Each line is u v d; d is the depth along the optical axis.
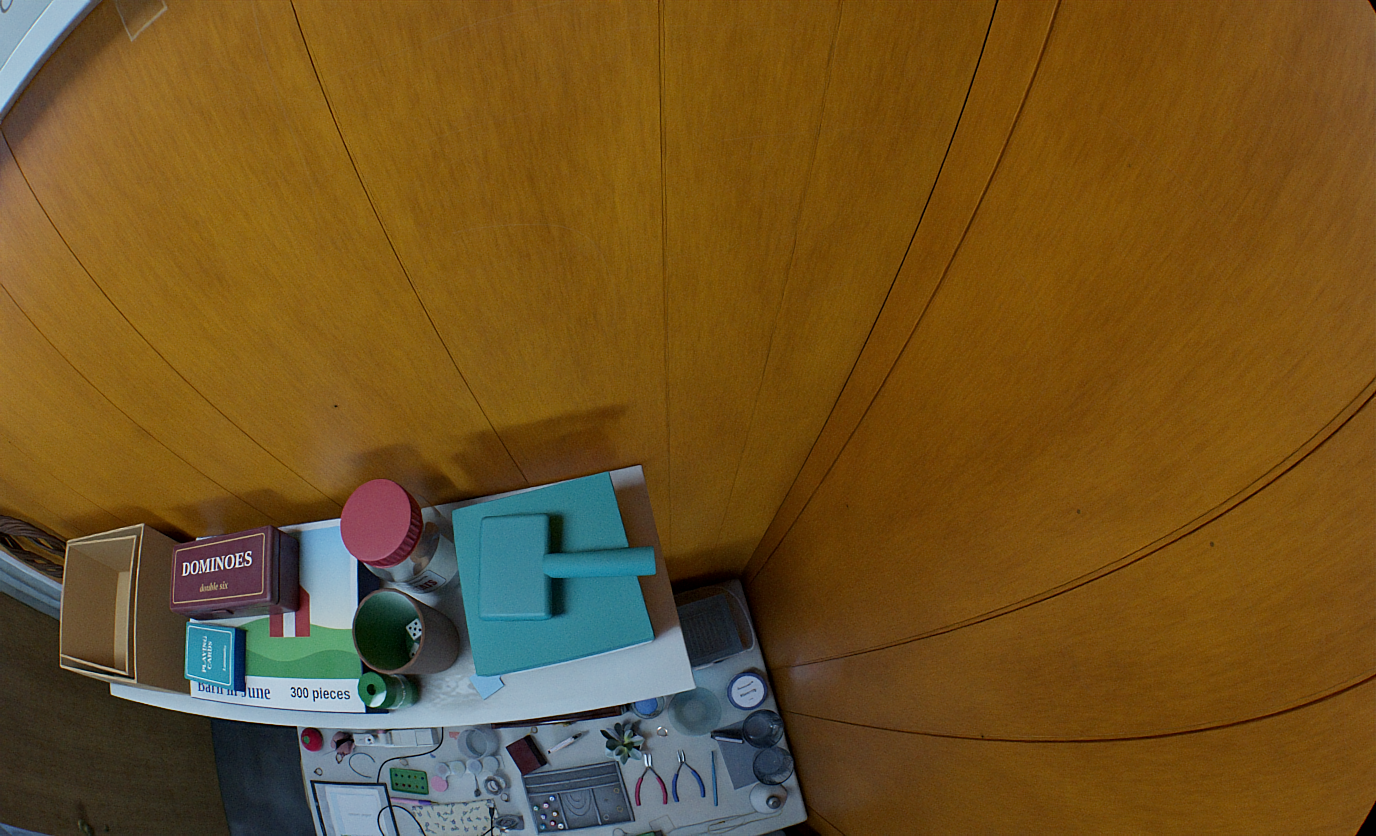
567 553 0.344
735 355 0.376
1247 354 0.093
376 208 0.199
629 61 0.174
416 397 0.324
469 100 0.170
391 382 0.303
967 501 0.299
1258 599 0.084
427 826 0.777
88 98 0.073
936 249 0.282
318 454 0.347
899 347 0.354
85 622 0.277
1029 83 0.165
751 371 0.401
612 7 0.152
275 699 0.309
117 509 0.316
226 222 0.167
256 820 1.116
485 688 0.375
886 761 0.460
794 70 0.190
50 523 0.282
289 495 0.388
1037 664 0.230
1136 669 0.150
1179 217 0.112
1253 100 0.056
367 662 0.308
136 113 0.098
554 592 0.351
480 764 0.863
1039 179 0.183
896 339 0.355
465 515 0.381
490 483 0.458
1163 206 0.118
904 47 0.183
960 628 0.318
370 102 0.155
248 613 0.336
